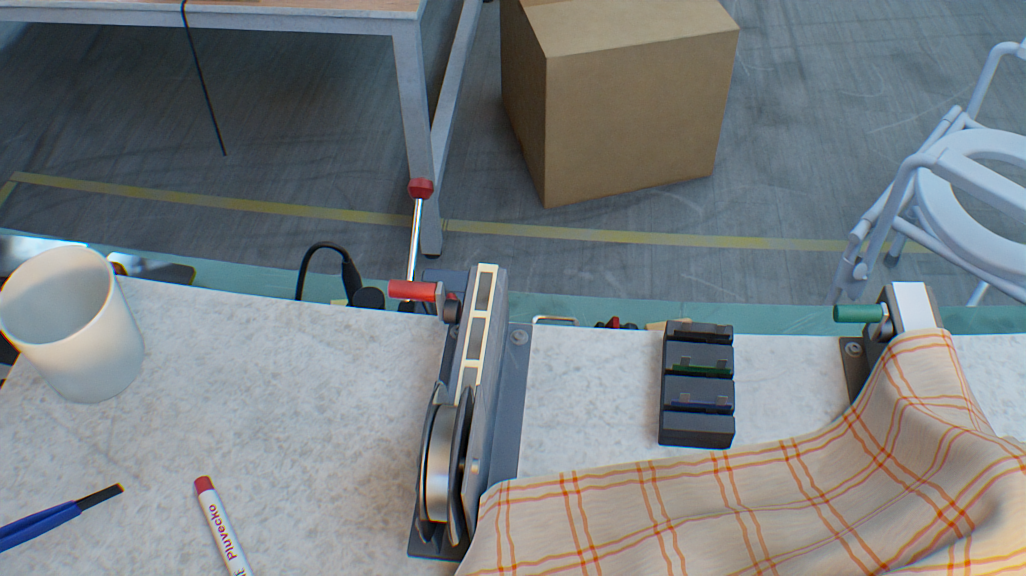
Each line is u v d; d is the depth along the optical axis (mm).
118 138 2324
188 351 492
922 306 485
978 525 320
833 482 432
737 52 2863
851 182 2360
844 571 350
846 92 2710
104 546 377
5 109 2387
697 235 2171
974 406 438
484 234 2135
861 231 1480
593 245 2127
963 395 432
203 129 2388
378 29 1618
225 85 2565
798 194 2312
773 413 487
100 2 1564
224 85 2565
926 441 390
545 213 2209
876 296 2019
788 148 2470
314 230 2102
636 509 430
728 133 2513
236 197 2174
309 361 497
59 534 377
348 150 2359
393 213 2173
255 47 2741
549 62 1916
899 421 416
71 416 440
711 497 438
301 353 501
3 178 2138
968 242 1391
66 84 2515
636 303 1022
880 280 2063
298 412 466
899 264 2108
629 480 446
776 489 441
